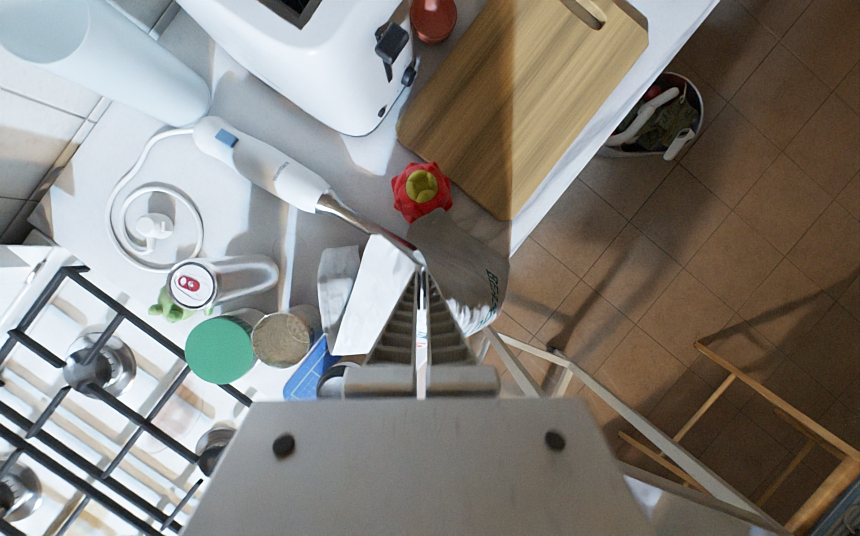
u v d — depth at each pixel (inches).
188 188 18.37
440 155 17.95
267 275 17.17
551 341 56.02
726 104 53.78
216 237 18.61
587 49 17.71
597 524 3.05
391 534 2.95
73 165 18.12
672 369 56.92
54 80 15.67
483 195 18.17
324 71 11.68
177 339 20.96
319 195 16.65
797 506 59.46
